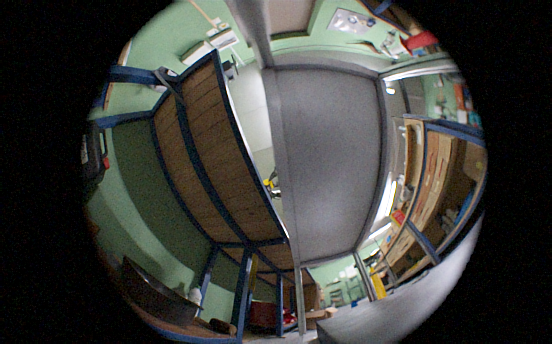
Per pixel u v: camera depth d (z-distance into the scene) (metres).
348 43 0.913
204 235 0.714
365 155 0.391
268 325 0.345
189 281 0.330
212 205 0.630
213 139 0.486
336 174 0.419
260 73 1.655
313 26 0.616
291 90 0.310
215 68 0.334
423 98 1.268
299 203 0.463
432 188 0.388
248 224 0.682
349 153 0.389
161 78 0.162
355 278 2.858
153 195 0.383
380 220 3.254
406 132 0.860
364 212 0.505
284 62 0.238
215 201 0.570
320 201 0.463
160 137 0.442
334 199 0.462
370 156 0.392
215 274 0.594
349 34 0.653
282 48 1.251
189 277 0.355
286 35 0.905
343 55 1.368
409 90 1.362
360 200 0.472
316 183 0.431
